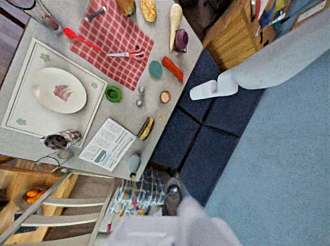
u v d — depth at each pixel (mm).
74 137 403
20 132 370
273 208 513
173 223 136
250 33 779
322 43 110
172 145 1054
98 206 1282
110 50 428
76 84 398
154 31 482
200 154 985
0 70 719
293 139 552
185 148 1147
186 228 66
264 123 708
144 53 476
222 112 957
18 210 646
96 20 387
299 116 569
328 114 485
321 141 470
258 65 185
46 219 479
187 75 616
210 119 1061
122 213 322
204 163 901
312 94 560
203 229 65
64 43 367
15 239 682
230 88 376
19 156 387
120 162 566
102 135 484
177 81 597
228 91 383
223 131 901
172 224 134
